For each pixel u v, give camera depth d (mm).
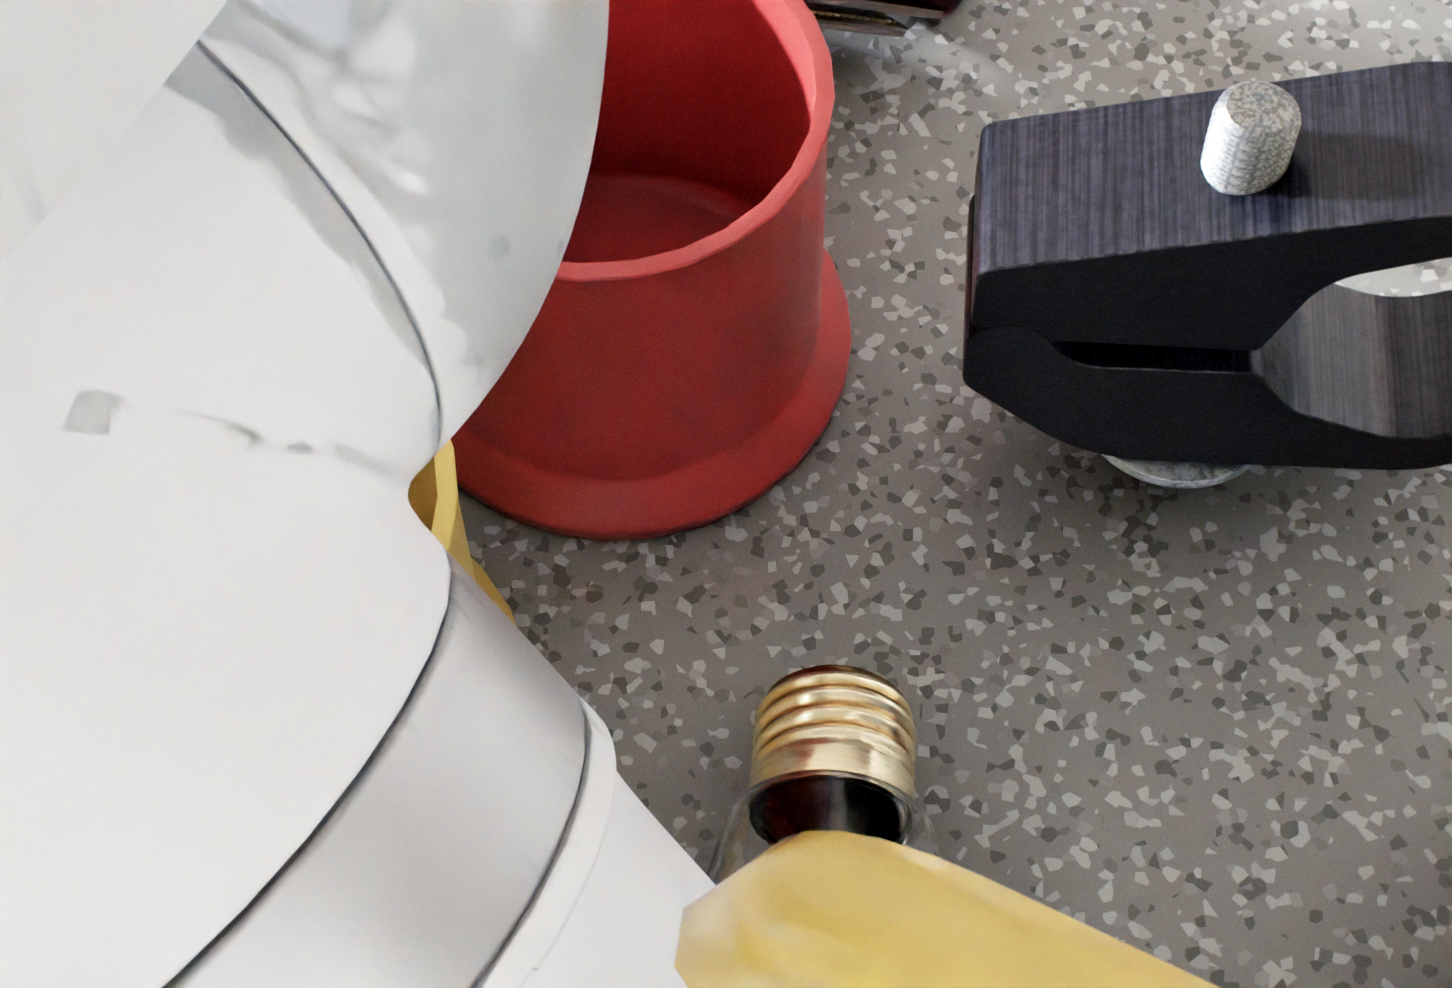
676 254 361
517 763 213
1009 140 374
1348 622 408
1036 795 394
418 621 211
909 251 449
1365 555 415
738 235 362
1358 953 379
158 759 190
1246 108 348
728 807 394
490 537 420
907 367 436
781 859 130
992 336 378
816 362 424
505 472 415
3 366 185
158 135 193
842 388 429
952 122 464
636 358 379
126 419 191
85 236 189
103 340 190
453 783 206
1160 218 358
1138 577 413
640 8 411
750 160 432
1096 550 416
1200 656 406
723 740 400
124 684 189
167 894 191
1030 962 121
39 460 186
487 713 213
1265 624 408
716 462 413
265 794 194
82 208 189
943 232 451
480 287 215
